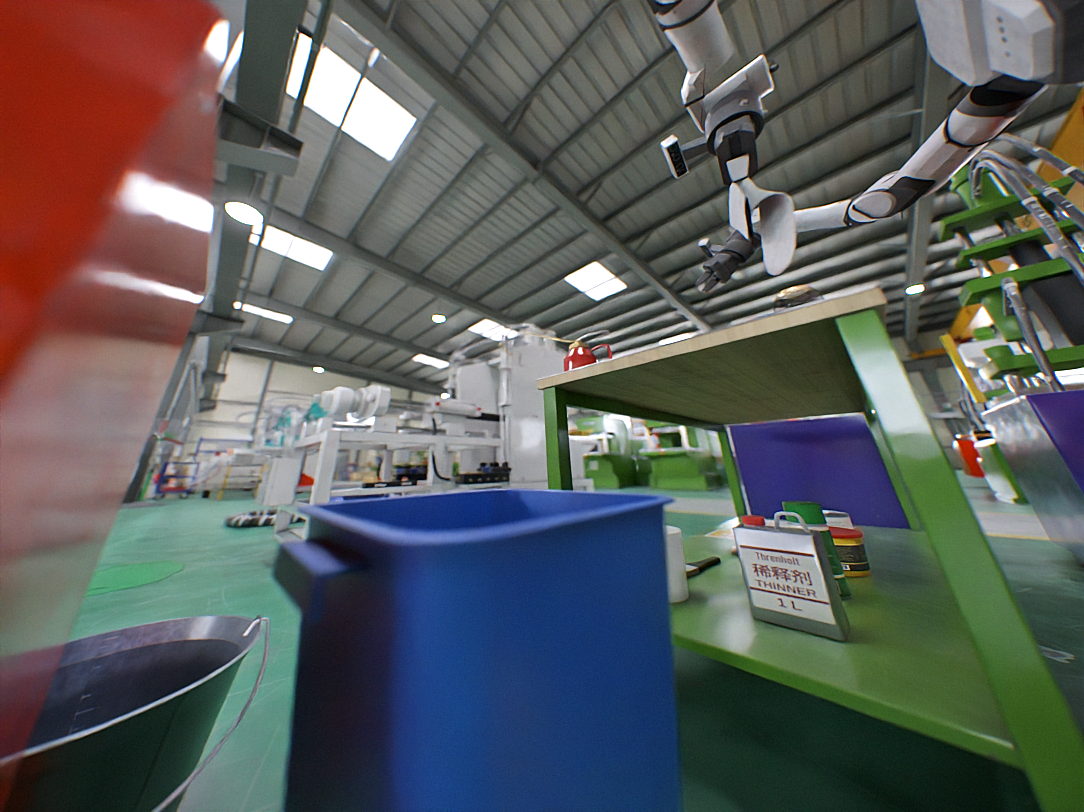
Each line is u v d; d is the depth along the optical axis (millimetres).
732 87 577
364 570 198
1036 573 1177
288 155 2994
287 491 1651
